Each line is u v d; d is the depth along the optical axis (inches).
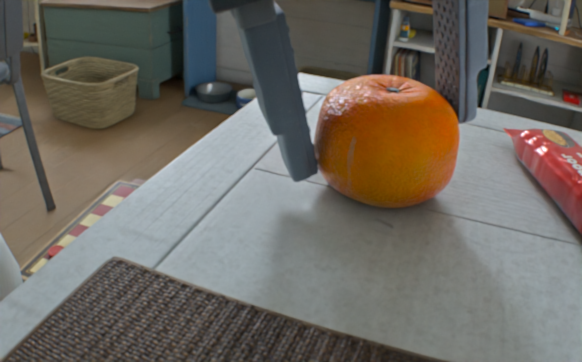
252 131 10.17
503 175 9.22
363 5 85.94
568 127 80.74
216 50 100.47
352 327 5.55
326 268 6.47
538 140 9.02
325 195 8.13
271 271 6.35
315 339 5.25
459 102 7.74
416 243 7.09
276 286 6.10
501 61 81.60
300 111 6.91
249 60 6.48
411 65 72.62
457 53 7.20
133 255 6.38
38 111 83.49
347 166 7.25
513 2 76.22
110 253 6.37
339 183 7.52
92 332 5.00
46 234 52.16
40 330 4.89
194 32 88.95
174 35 92.14
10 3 41.24
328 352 5.09
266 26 5.94
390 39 71.75
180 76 102.41
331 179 7.62
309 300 5.91
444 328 5.58
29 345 4.67
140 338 5.03
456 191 8.53
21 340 4.70
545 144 8.82
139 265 6.08
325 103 7.73
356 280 6.29
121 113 80.51
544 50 70.17
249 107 11.35
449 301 6.01
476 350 5.26
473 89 7.65
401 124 6.86
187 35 86.91
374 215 7.69
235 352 5.00
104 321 5.16
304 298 5.94
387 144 6.86
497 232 7.45
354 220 7.53
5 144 71.08
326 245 6.92
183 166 8.66
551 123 81.67
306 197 8.03
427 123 6.93
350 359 5.03
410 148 6.84
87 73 86.98
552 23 68.69
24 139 73.06
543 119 81.93
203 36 92.52
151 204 7.51
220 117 85.13
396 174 7.03
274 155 9.28
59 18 90.05
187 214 7.35
